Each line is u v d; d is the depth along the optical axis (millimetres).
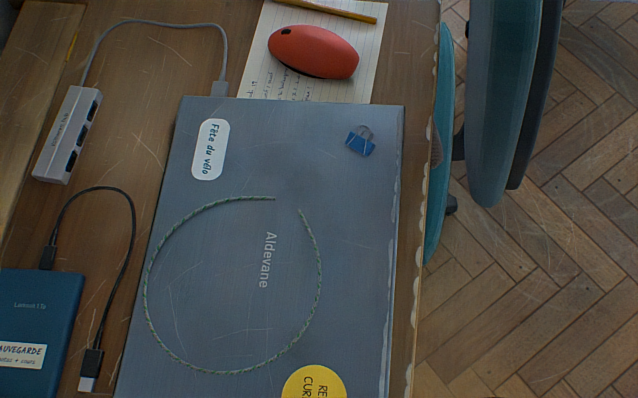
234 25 634
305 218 517
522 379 1167
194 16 643
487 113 440
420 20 617
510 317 1216
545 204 1306
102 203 562
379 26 617
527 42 375
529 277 1245
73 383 497
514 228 1290
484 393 1162
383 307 481
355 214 515
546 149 1358
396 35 611
